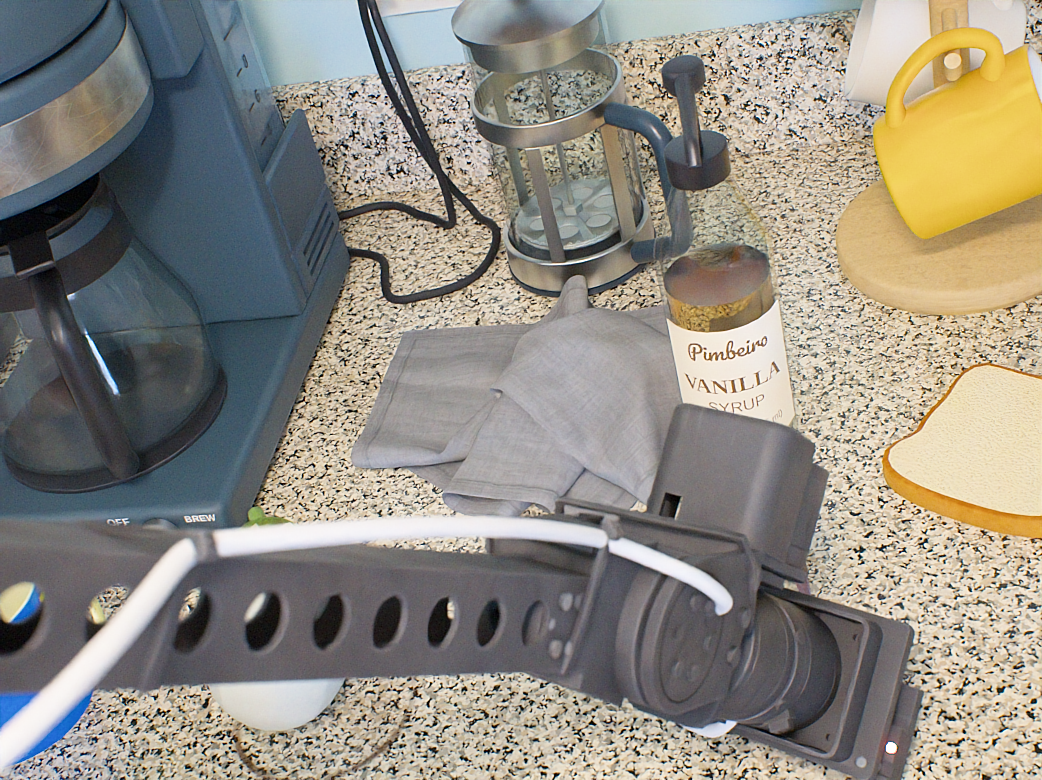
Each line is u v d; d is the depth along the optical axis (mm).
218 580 415
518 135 1078
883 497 931
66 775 902
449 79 1247
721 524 665
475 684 888
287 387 1094
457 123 1269
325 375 1143
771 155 1240
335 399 1118
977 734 794
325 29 1257
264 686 837
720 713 692
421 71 1256
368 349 1156
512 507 975
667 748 826
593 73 1226
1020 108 936
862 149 1218
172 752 898
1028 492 892
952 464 921
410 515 1007
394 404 1096
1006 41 1048
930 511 915
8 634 402
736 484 666
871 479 945
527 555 598
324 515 1025
